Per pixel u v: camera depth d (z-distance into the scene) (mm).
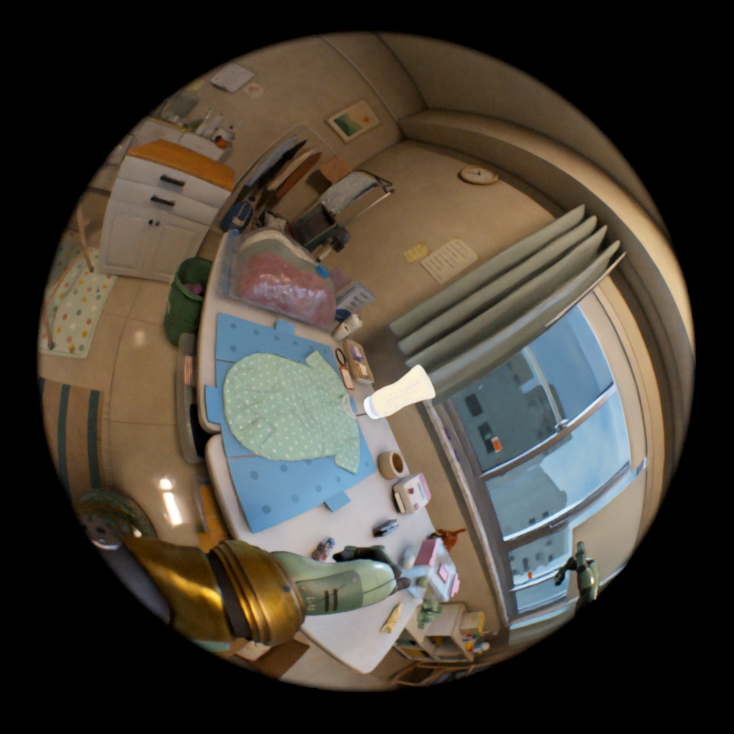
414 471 880
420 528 541
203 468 609
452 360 691
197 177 385
